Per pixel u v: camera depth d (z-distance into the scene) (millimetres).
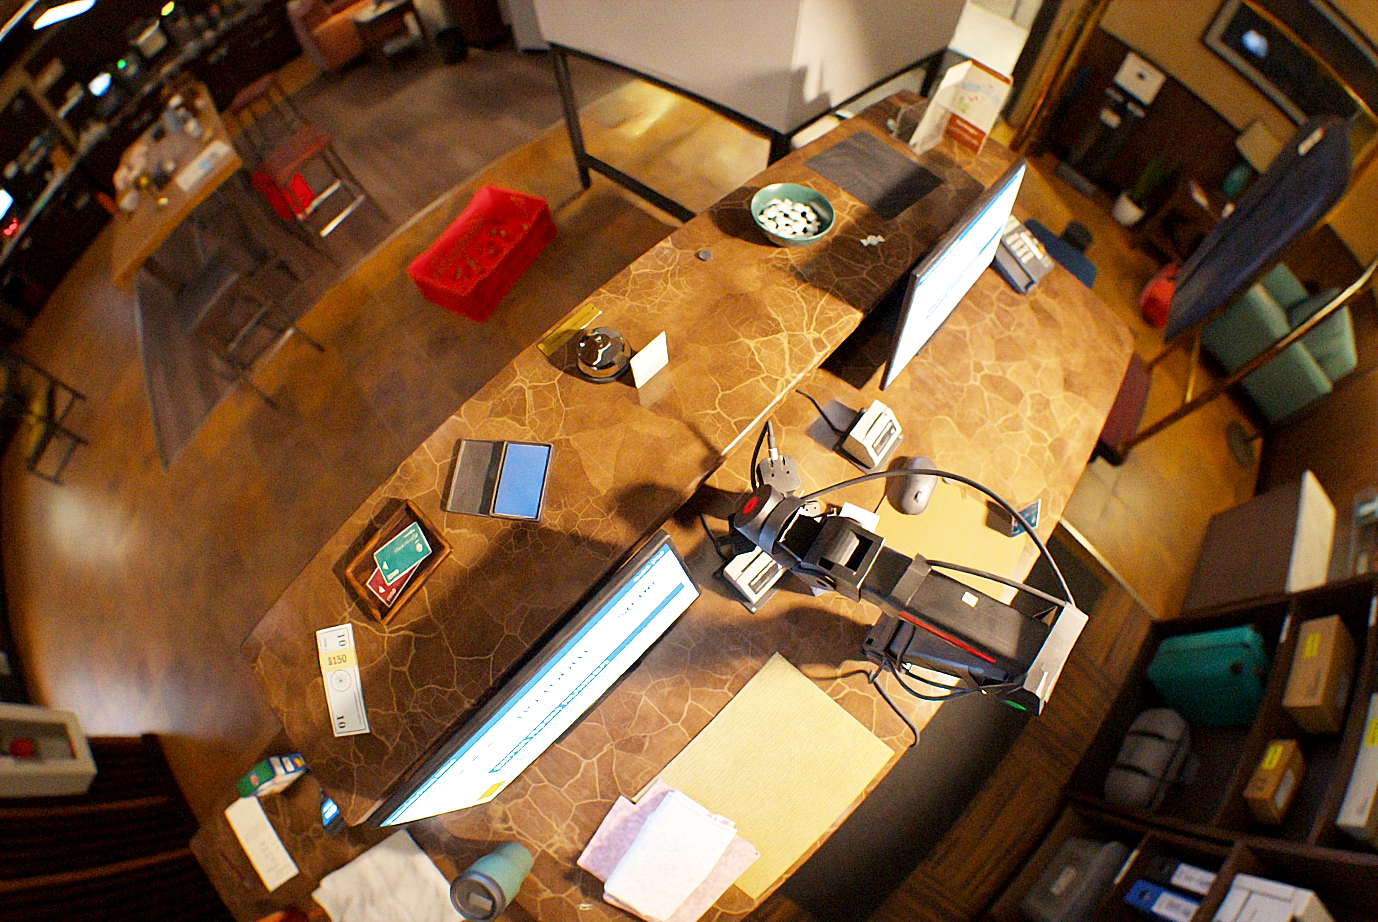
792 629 805
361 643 598
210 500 1789
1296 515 1169
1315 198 539
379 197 2442
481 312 2029
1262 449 1868
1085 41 1009
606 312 779
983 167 938
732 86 1270
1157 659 1445
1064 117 2384
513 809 693
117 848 748
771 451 635
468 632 610
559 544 653
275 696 560
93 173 2312
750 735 742
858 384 961
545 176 2427
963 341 1002
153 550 1686
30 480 1796
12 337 2208
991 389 962
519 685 474
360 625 607
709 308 781
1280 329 1490
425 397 1962
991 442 921
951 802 1421
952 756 1481
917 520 864
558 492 677
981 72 792
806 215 823
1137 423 1668
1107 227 2412
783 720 750
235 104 2092
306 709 558
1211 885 557
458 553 646
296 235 2379
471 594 628
